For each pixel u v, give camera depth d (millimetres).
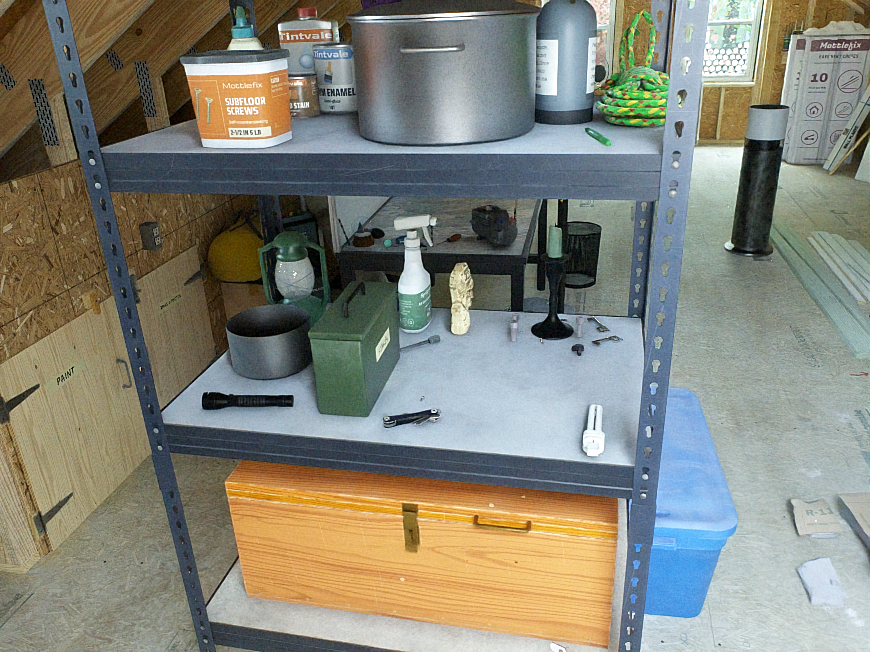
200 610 1571
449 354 1547
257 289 3471
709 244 5183
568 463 1179
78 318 2554
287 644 1516
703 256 4959
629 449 1201
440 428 1283
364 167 1045
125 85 3009
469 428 1280
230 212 3597
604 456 1186
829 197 6170
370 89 1075
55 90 2416
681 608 2102
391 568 1473
